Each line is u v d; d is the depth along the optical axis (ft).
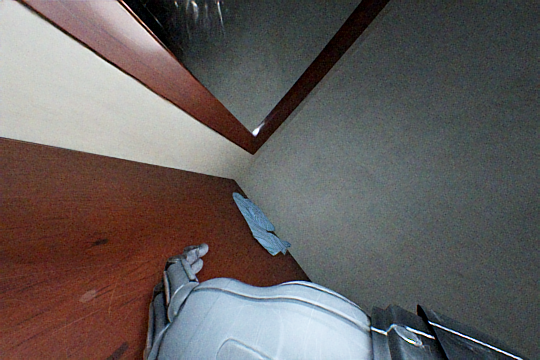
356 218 1.351
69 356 0.333
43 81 0.511
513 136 1.092
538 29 1.137
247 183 1.873
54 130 0.593
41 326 0.336
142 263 0.497
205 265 0.653
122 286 0.432
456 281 1.100
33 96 0.521
